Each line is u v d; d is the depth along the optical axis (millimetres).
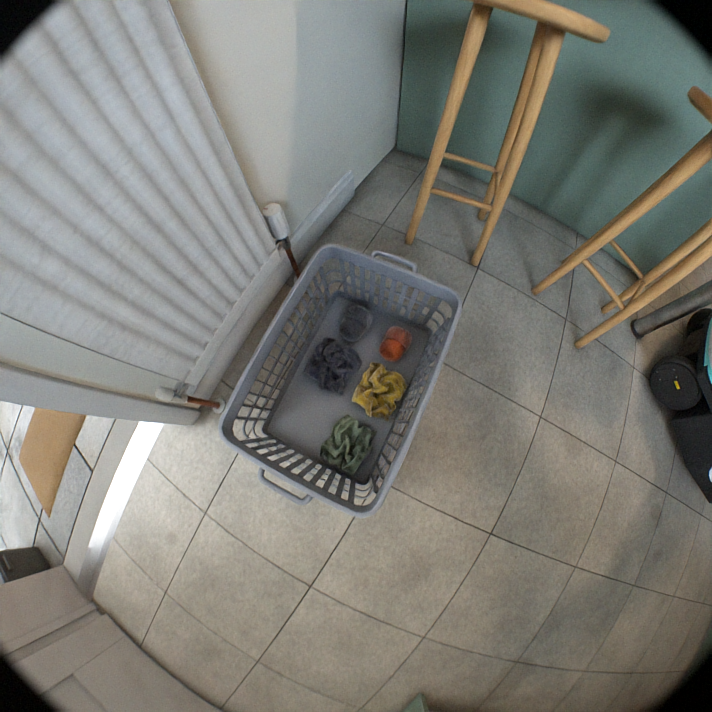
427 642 444
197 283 378
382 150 846
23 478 570
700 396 410
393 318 680
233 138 345
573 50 299
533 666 380
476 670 400
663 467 512
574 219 733
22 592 278
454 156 600
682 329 640
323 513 559
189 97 196
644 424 560
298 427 613
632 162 436
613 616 391
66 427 621
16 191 99
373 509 383
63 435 613
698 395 414
